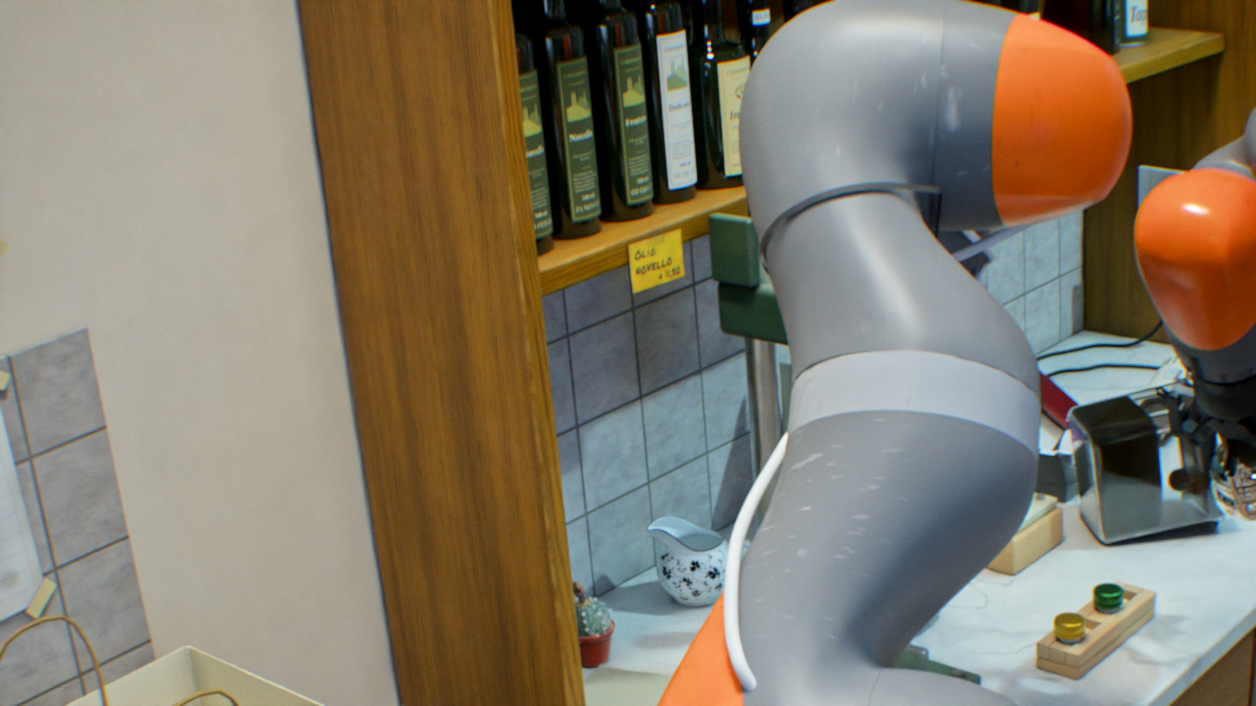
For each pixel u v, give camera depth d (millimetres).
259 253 1641
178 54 1519
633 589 2106
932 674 926
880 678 913
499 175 1500
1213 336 1555
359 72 1567
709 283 2105
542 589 1672
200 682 1581
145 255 1550
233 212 1608
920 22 994
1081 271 2752
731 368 2173
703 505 2197
